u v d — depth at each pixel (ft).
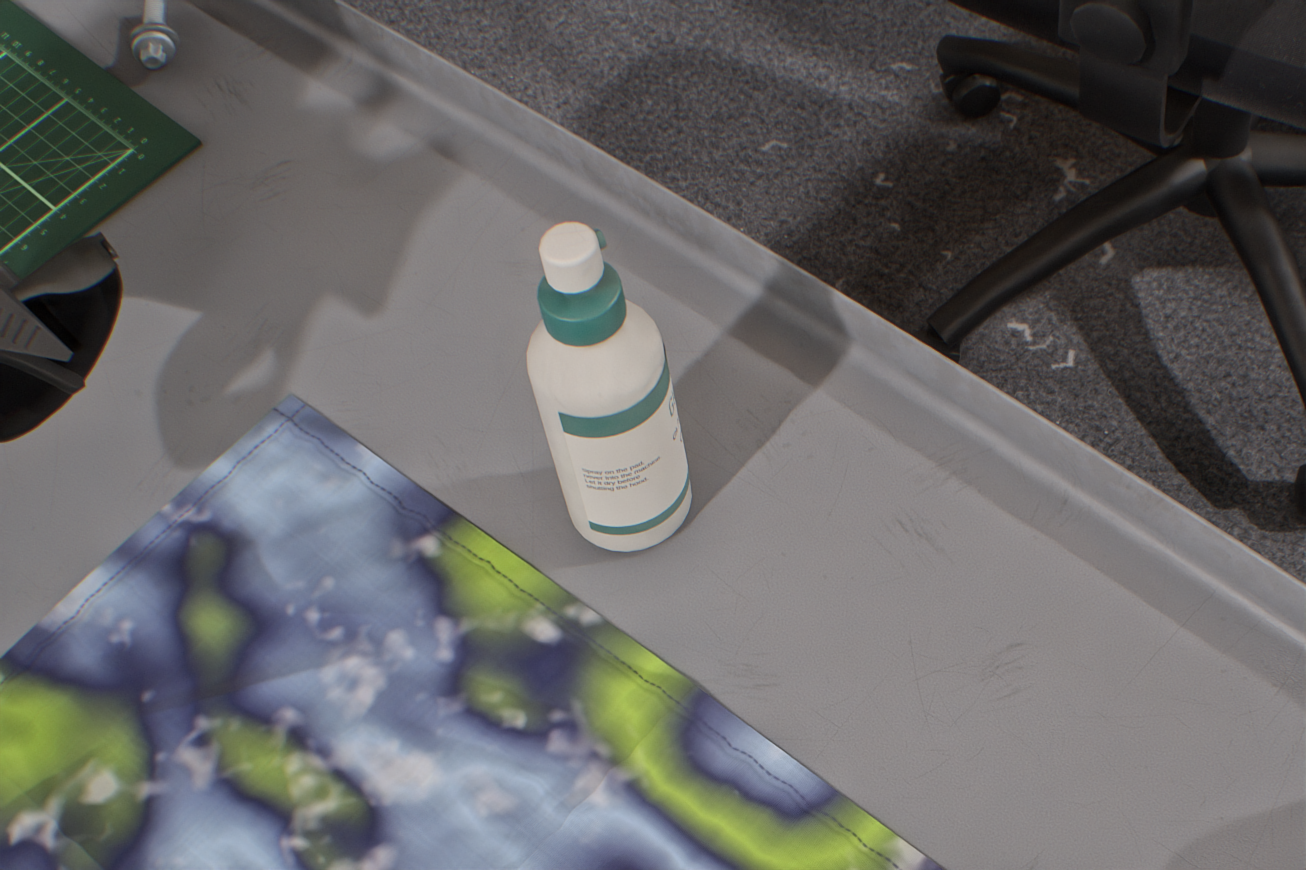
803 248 6.146
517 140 2.430
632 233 2.370
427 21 6.688
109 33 2.586
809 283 2.232
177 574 2.183
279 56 2.542
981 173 6.256
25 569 2.201
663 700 2.085
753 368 2.272
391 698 2.102
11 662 2.144
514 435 2.246
